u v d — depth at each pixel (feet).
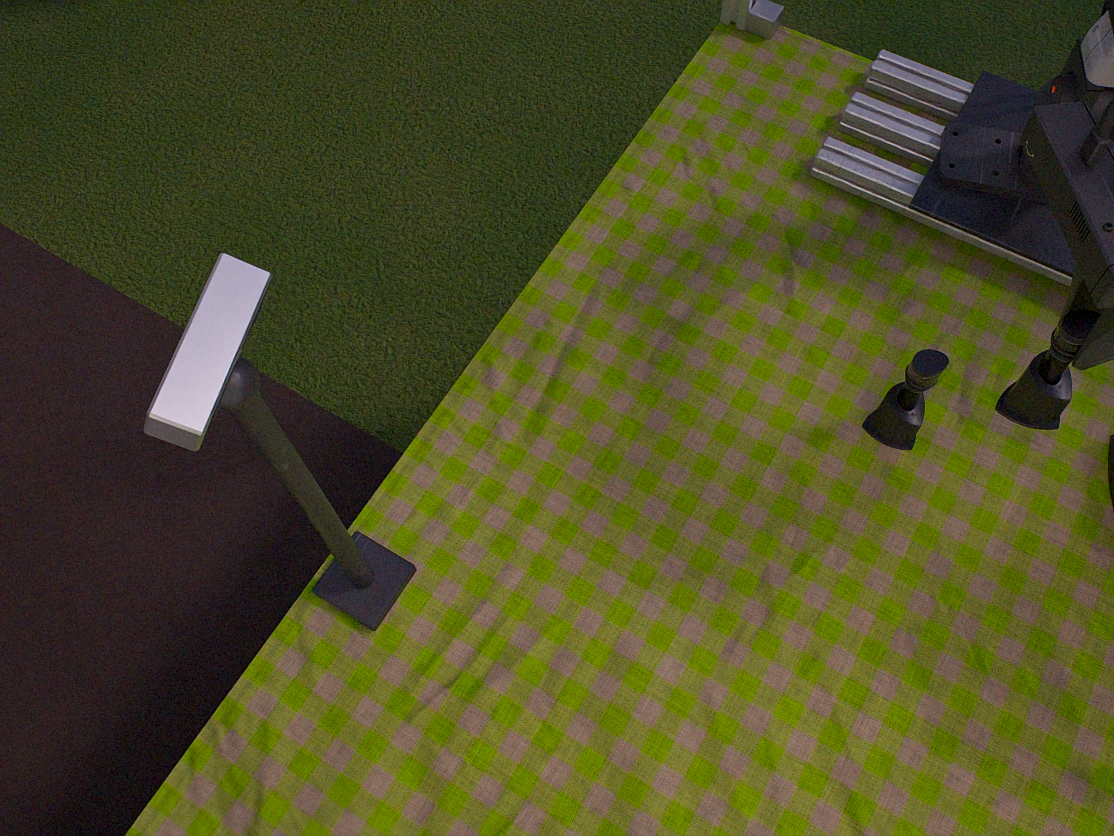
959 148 3.018
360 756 2.397
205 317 1.481
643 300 2.974
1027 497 2.660
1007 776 2.341
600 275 3.019
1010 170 2.975
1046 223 2.923
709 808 2.325
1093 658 2.461
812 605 2.540
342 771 2.382
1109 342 2.033
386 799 2.351
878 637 2.499
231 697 2.468
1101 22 2.508
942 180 2.993
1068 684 2.434
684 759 2.377
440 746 2.404
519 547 2.630
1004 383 2.818
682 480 2.706
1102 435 2.737
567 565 2.604
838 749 2.378
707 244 3.062
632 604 2.553
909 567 2.579
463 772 2.375
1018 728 2.390
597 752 2.389
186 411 1.424
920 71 3.238
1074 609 2.518
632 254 3.051
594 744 2.397
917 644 2.488
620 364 2.876
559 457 2.746
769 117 3.291
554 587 2.578
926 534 2.619
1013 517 2.635
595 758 2.383
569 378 2.859
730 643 2.501
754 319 2.935
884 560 2.590
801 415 2.787
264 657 2.512
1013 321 2.911
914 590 2.551
